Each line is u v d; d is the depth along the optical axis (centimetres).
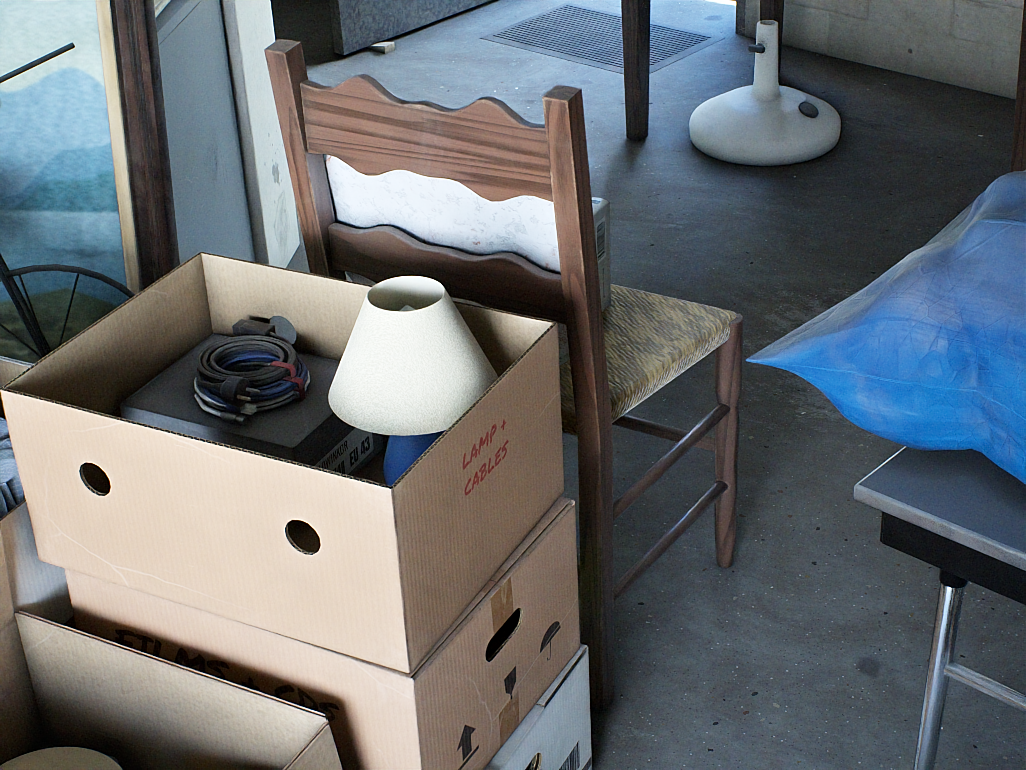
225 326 226.5
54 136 298.3
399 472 200.4
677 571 275.9
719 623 263.9
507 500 197.8
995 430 156.8
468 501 188.4
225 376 208.9
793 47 487.2
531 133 204.6
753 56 482.4
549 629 212.8
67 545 201.6
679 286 362.5
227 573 190.2
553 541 208.4
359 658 187.1
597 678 245.4
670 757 238.8
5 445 219.9
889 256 369.9
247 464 180.3
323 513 178.4
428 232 227.4
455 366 191.4
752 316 349.4
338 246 233.4
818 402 319.0
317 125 221.9
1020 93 351.9
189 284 221.3
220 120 336.8
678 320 253.7
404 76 482.0
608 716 246.7
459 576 190.3
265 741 192.6
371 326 190.5
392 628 181.9
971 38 446.7
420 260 226.6
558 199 206.2
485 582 196.9
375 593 180.5
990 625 260.4
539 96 463.4
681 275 366.9
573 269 211.3
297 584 185.6
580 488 231.4
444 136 211.7
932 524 159.6
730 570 275.5
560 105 198.0
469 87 471.9
